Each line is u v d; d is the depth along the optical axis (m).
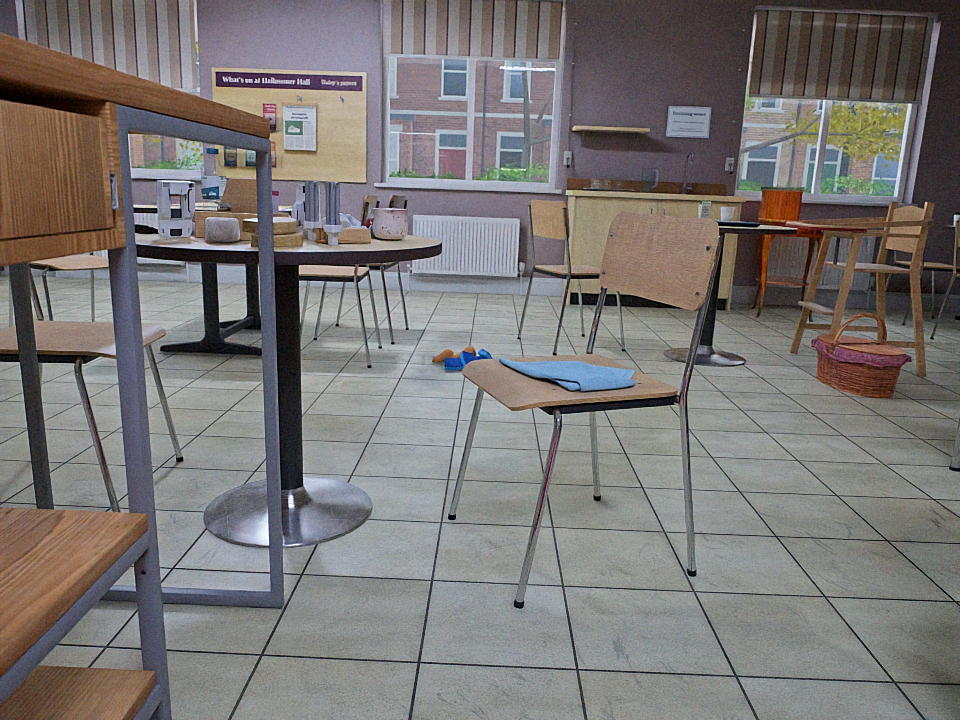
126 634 1.426
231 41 5.933
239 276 6.364
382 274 4.075
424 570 1.711
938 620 1.576
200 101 1.000
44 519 0.858
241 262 1.448
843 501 2.195
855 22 5.832
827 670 1.395
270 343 1.398
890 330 5.247
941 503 2.204
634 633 1.494
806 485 2.309
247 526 1.856
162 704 0.949
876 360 3.329
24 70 0.618
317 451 2.448
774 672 1.384
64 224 0.682
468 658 1.395
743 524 2.015
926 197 6.102
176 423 2.674
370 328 4.596
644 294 1.796
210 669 1.334
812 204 6.136
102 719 0.846
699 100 5.963
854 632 1.522
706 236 1.585
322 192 6.201
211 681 1.301
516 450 2.528
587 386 1.596
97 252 6.270
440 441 2.590
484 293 6.344
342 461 2.368
